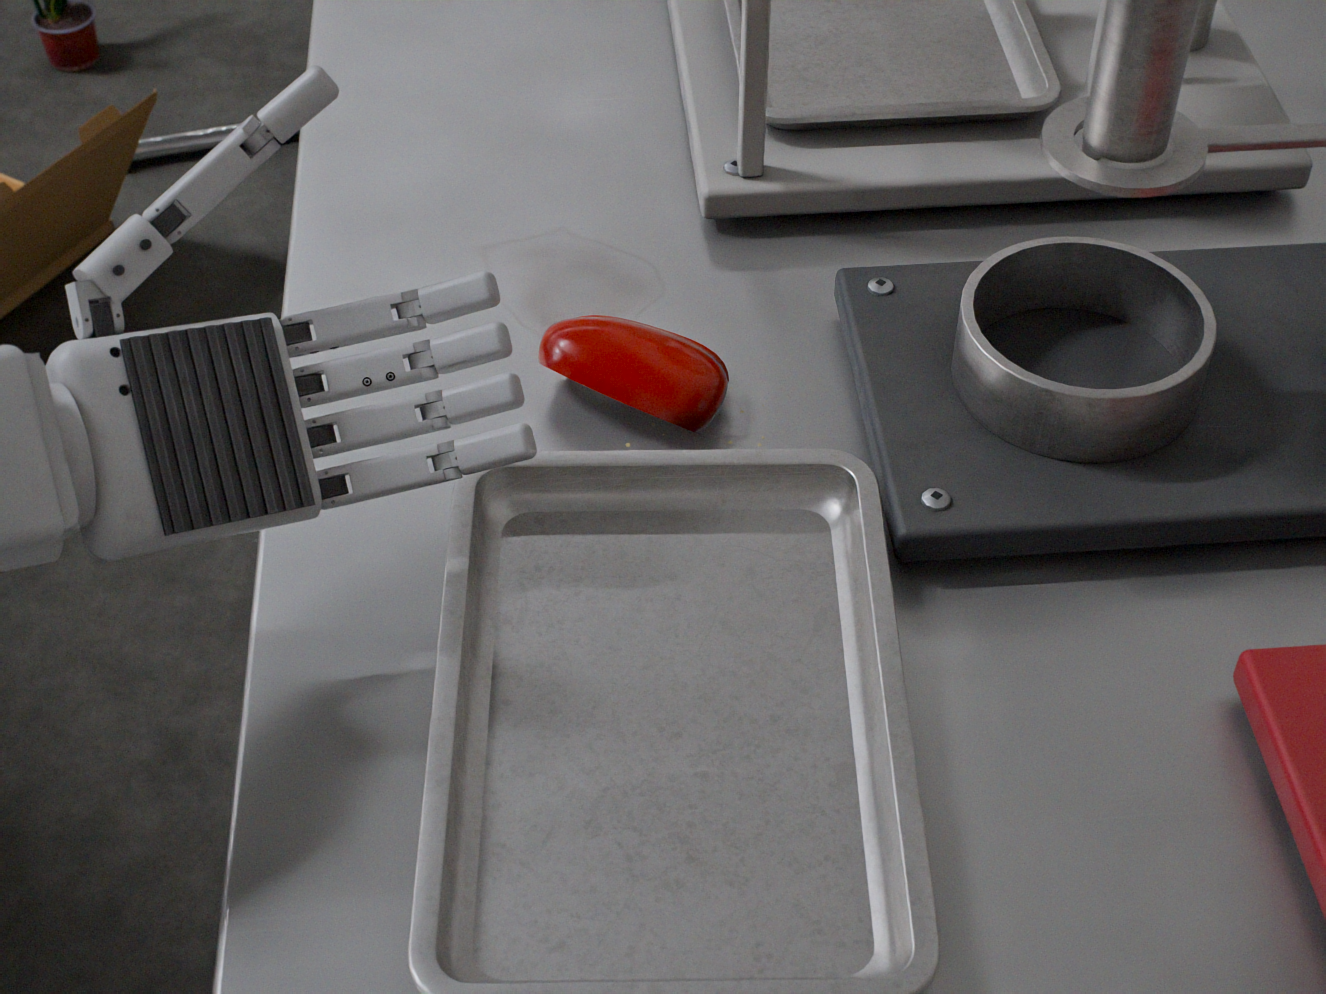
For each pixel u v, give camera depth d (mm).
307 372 694
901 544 716
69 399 635
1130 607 717
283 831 645
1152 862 635
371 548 741
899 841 619
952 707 683
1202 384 744
